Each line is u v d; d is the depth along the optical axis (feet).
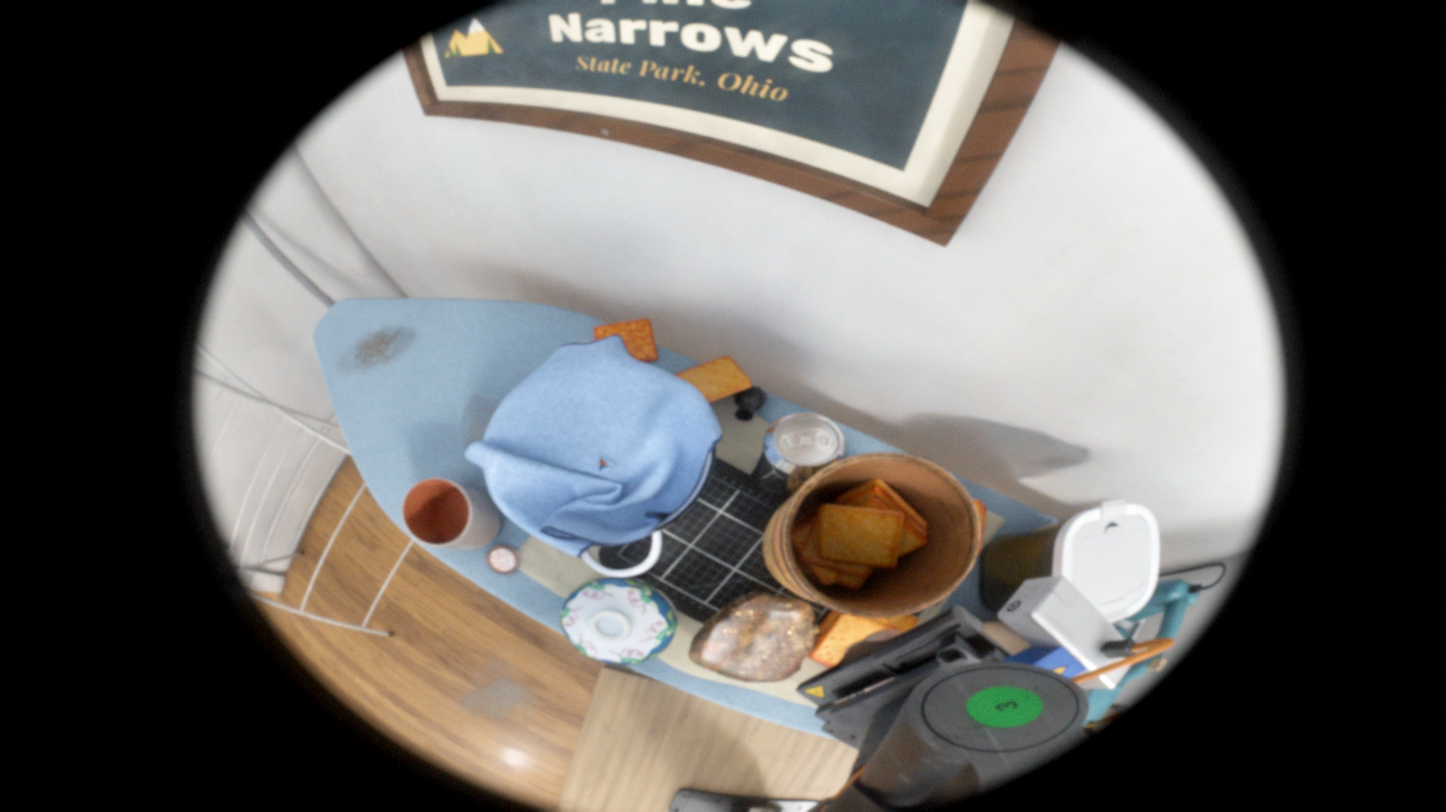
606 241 1.704
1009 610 0.568
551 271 2.171
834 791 1.338
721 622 1.351
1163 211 0.607
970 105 0.635
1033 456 1.713
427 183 1.813
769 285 1.531
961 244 1.006
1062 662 0.505
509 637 3.882
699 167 1.145
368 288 3.766
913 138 0.771
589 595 1.282
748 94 0.824
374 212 2.479
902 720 0.330
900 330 1.431
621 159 1.226
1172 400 1.024
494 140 1.330
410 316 1.961
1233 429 0.921
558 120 1.053
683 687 1.430
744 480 1.728
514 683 3.674
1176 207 0.575
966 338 1.309
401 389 1.818
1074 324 1.031
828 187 0.956
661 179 1.250
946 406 1.706
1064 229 0.808
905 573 1.305
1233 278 0.594
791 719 1.382
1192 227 0.584
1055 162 0.674
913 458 1.103
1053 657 0.510
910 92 0.668
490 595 4.042
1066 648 0.501
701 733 1.479
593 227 1.646
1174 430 1.113
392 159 1.698
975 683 0.369
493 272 2.530
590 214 1.571
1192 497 1.315
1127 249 0.748
